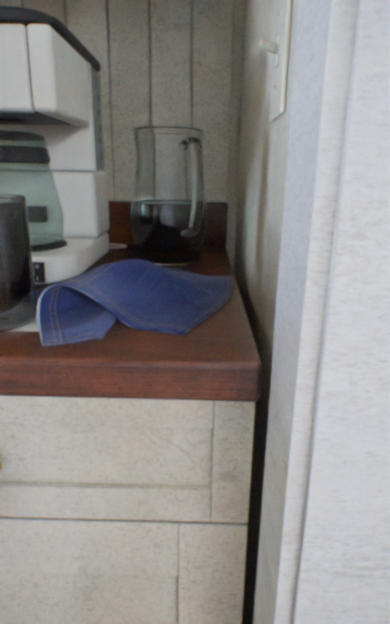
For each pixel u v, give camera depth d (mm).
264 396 481
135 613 483
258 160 572
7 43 479
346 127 218
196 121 866
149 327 426
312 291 246
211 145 878
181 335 414
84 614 485
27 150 563
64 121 595
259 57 582
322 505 283
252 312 607
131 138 877
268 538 353
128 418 401
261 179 539
